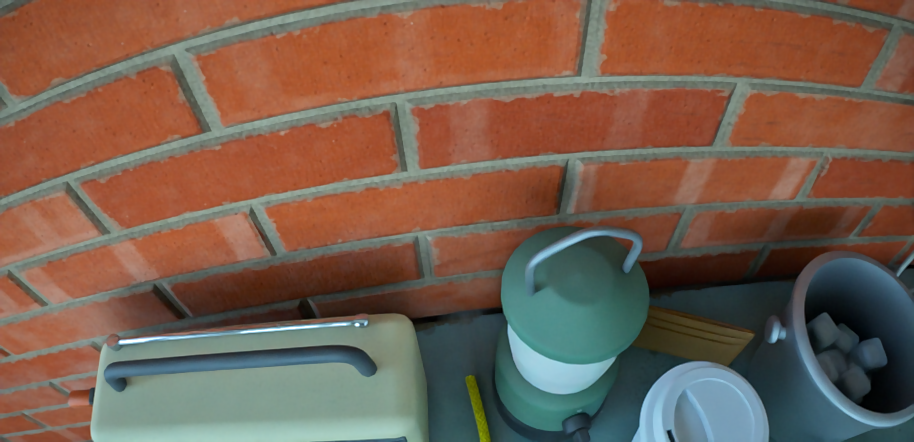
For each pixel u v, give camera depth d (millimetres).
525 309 366
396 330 428
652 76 321
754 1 259
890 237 515
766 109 342
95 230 379
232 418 413
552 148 376
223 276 466
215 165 347
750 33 279
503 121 348
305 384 418
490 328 571
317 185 383
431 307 564
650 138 371
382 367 419
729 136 370
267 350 392
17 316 464
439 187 403
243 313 528
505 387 473
